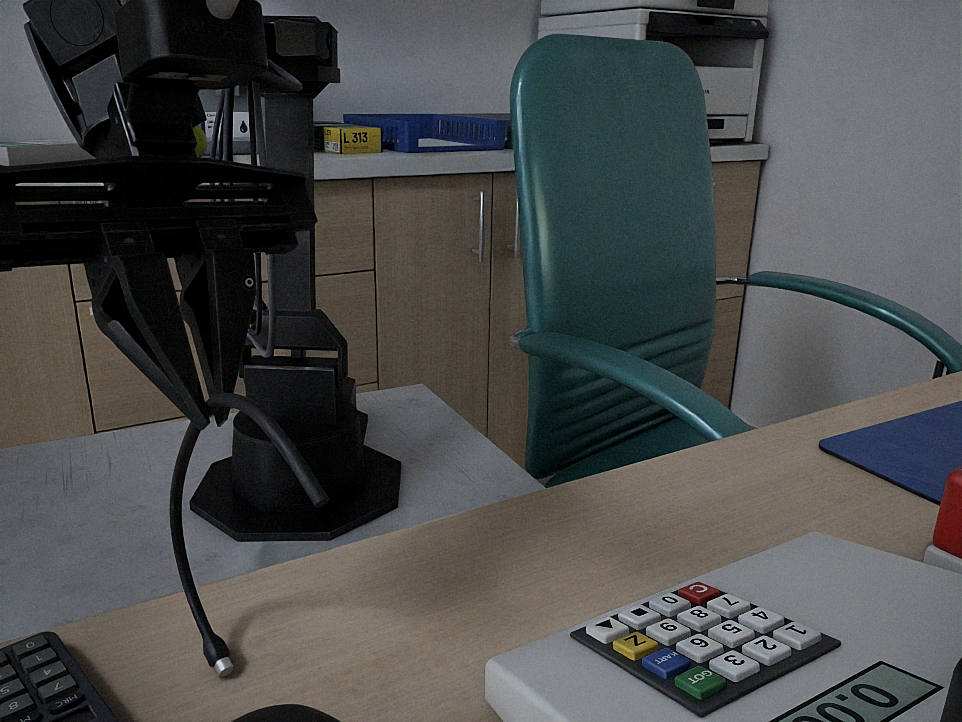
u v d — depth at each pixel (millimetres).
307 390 779
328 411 786
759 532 569
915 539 564
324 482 773
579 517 584
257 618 469
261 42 314
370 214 1638
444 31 2064
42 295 1374
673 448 1354
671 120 1336
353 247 1640
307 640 451
